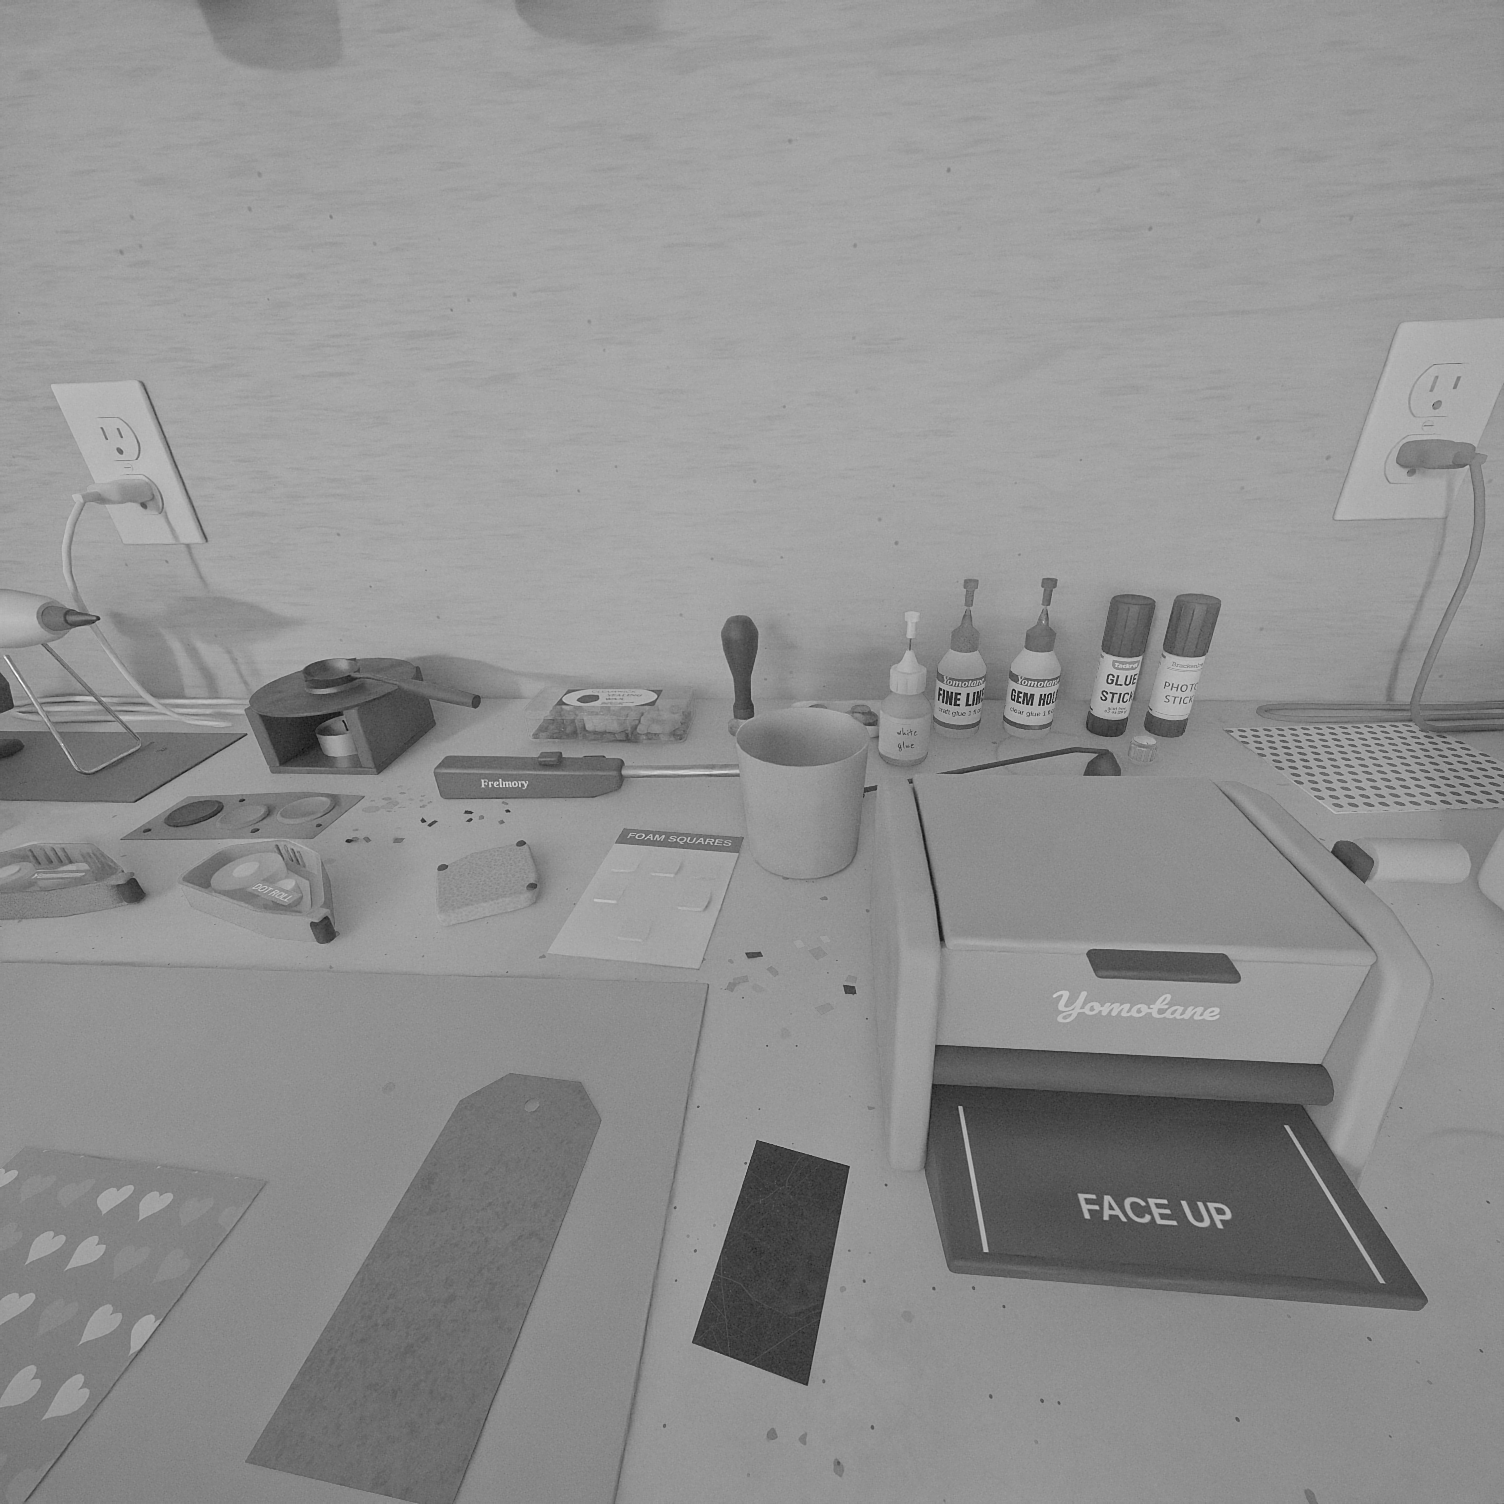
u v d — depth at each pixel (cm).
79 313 47.4
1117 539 48.2
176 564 55.5
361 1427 16.9
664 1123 23.7
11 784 47.3
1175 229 40.0
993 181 39.7
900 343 43.9
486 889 34.2
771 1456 16.4
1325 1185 18.5
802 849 34.2
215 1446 16.7
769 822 34.0
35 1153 23.5
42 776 48.2
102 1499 16.0
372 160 41.8
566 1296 19.3
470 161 41.4
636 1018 27.7
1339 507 45.6
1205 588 49.2
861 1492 15.8
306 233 43.9
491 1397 17.3
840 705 52.3
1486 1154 22.0
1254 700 52.8
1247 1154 19.3
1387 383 42.1
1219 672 52.0
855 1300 19.1
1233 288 41.0
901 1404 17.1
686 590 52.7
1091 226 40.2
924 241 41.3
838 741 37.6
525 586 53.7
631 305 44.2
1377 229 39.2
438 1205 21.5
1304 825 38.0
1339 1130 19.3
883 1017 23.4
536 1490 15.9
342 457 50.3
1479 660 49.9
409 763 48.4
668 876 35.9
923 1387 17.4
